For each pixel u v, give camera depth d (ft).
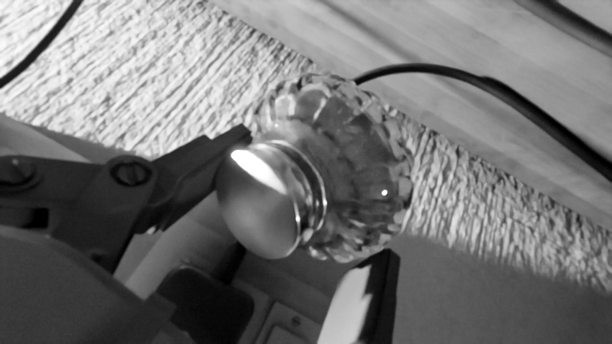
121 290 0.169
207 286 0.375
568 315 0.680
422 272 0.639
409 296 0.613
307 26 0.661
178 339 0.167
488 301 0.648
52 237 0.179
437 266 0.653
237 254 0.415
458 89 0.612
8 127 0.464
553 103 0.542
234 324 0.366
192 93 0.679
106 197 0.213
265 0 0.655
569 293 0.703
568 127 0.567
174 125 0.639
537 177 0.712
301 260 0.591
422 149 0.769
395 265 0.342
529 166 0.695
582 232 0.784
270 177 0.263
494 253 0.698
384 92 0.718
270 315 0.440
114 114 0.618
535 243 0.736
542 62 0.492
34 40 0.641
